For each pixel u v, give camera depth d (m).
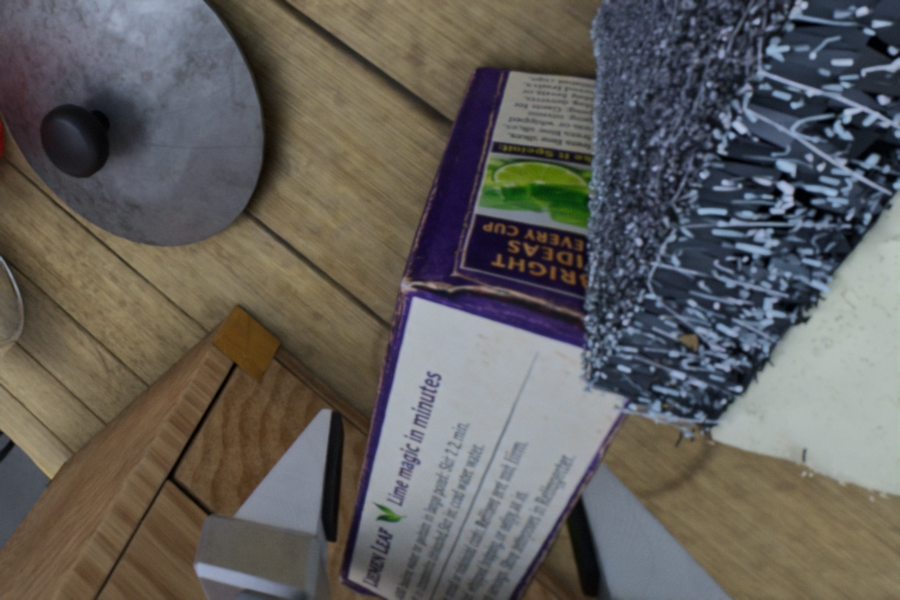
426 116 0.136
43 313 0.288
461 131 0.104
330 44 0.141
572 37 0.113
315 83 0.147
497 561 0.093
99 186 0.193
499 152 0.095
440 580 0.104
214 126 0.157
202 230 0.183
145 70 0.158
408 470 0.094
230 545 0.111
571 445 0.074
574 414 0.072
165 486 0.160
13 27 0.182
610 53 0.090
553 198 0.084
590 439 0.072
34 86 0.186
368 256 0.165
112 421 0.295
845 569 0.135
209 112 0.155
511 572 0.093
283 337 0.201
